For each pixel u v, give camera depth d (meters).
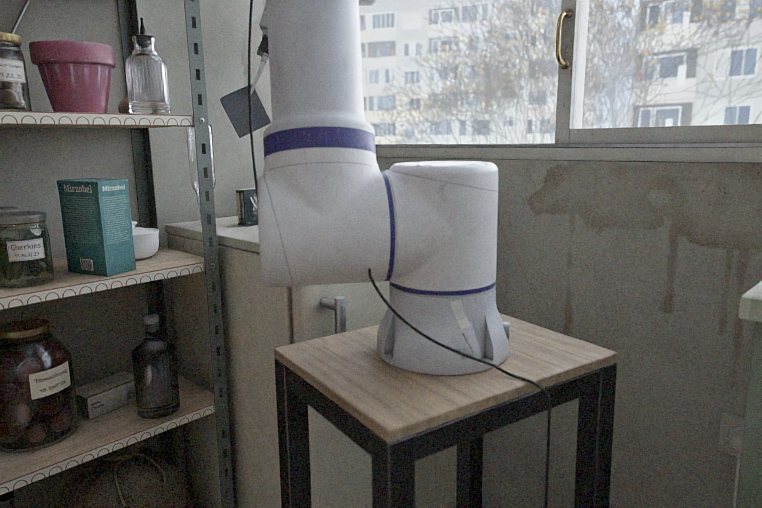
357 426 0.715
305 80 0.768
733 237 1.140
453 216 0.777
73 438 1.191
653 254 1.248
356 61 0.805
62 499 1.304
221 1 1.558
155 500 1.313
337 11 0.781
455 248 0.785
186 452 1.596
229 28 1.583
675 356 1.248
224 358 1.332
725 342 1.178
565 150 1.358
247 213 1.426
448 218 0.777
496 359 0.823
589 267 1.351
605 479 0.908
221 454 1.359
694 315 1.210
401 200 0.774
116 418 1.271
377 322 1.279
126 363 1.493
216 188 1.613
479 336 0.823
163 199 1.508
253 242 1.216
